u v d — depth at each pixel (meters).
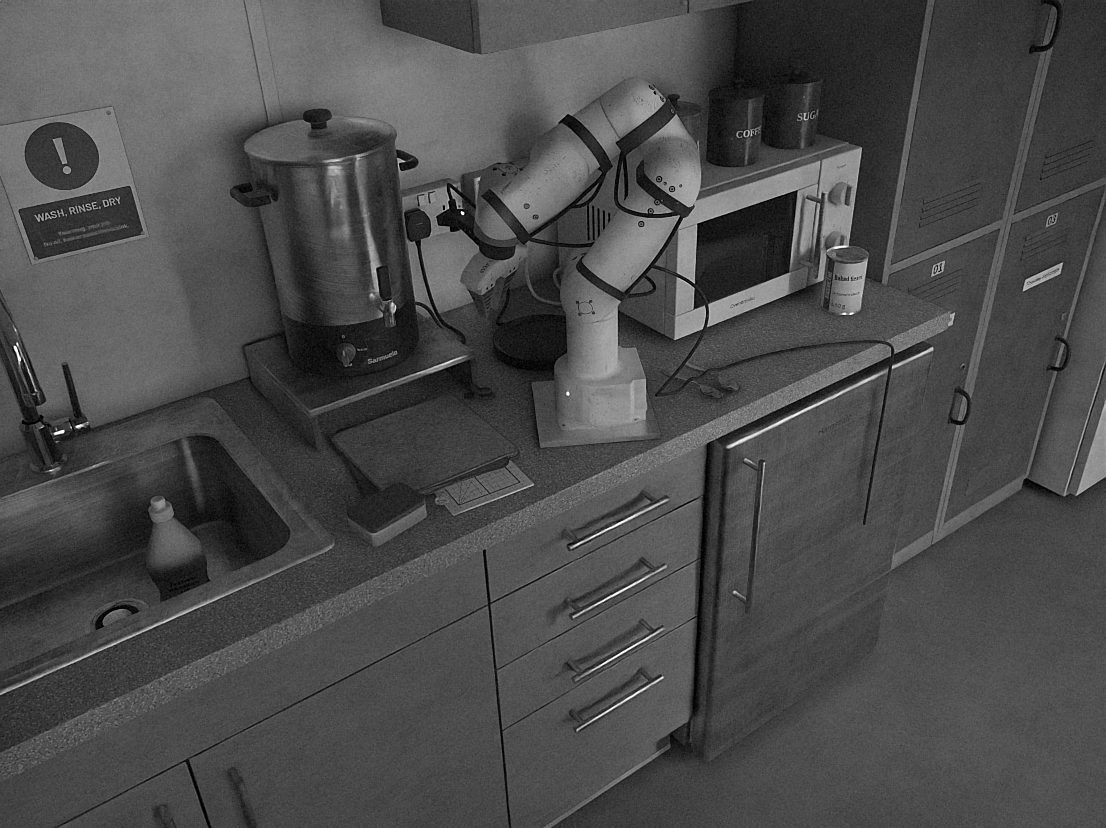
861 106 1.912
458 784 1.668
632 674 1.842
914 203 1.964
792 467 1.792
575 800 2.034
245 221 1.648
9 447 1.580
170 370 1.681
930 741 2.164
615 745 1.911
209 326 1.688
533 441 1.562
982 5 1.825
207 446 1.623
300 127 1.496
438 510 1.422
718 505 1.724
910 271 2.058
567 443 1.544
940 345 2.258
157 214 1.561
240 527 1.643
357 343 1.568
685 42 2.037
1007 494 2.856
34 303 1.511
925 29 1.760
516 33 1.454
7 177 1.418
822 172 1.839
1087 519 2.774
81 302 1.550
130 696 1.158
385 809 1.583
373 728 1.486
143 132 1.499
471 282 1.465
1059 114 2.136
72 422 1.536
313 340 1.572
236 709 1.314
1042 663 2.340
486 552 1.470
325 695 1.399
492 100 1.827
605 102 1.338
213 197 1.601
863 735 2.182
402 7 1.570
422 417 1.624
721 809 2.038
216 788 1.352
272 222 1.489
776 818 2.017
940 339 2.247
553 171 1.334
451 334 1.879
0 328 1.258
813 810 2.030
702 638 1.916
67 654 1.206
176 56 1.482
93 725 1.146
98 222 1.513
